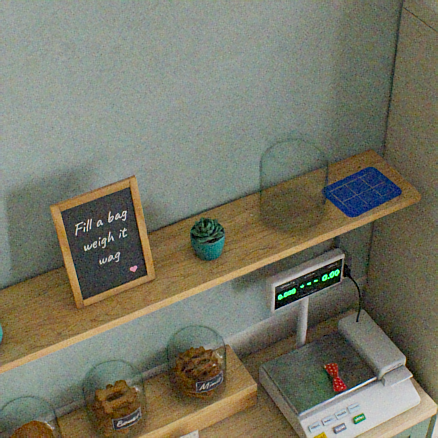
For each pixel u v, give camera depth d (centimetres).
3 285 212.1
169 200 221.9
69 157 198.3
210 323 261.1
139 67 192.6
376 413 256.4
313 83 221.3
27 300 208.5
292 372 261.1
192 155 216.3
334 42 216.1
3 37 172.0
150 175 213.6
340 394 255.1
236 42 201.3
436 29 209.0
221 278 213.1
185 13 189.6
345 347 267.3
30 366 234.5
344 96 229.6
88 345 240.7
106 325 203.3
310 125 230.1
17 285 212.0
